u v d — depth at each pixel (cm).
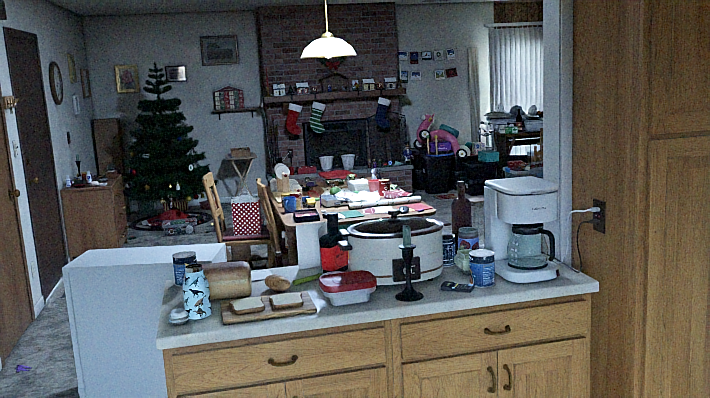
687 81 215.2
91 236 635.2
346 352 222.4
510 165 857.1
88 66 837.4
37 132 561.3
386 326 226.1
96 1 679.8
